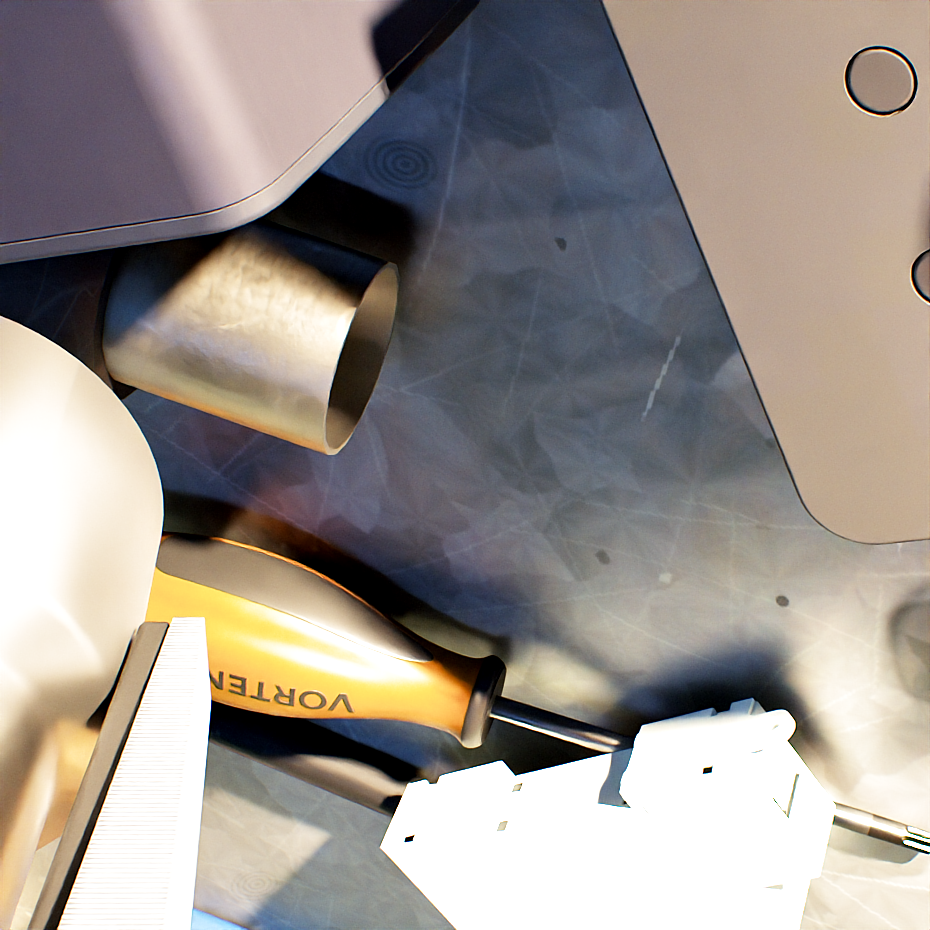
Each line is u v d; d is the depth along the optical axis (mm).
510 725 394
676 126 220
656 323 313
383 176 315
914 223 216
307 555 384
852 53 206
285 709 370
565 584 361
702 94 216
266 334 297
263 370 298
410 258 324
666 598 353
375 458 359
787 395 238
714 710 352
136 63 219
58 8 218
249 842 459
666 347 316
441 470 354
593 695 378
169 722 98
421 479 358
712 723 348
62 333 297
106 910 83
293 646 363
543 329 323
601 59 286
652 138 291
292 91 234
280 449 367
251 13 227
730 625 351
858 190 216
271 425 307
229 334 298
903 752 355
